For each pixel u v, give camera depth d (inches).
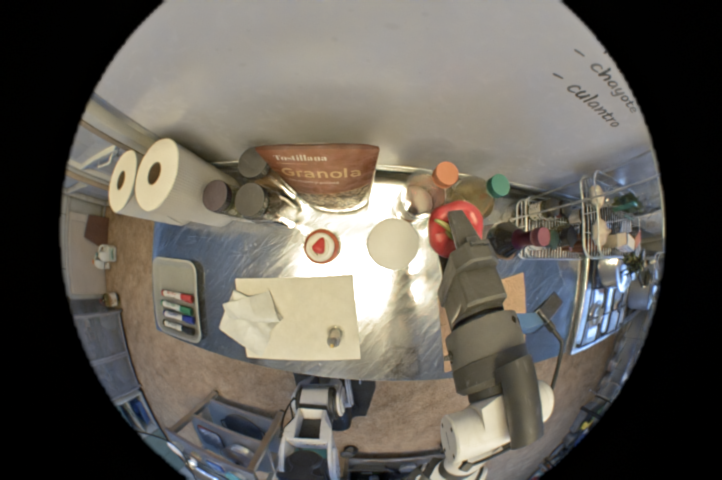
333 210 21.76
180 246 23.20
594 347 55.31
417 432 54.01
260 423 47.67
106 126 9.26
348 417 42.73
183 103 10.12
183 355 55.31
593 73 4.36
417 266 23.20
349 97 11.22
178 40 5.09
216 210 15.86
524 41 5.17
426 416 54.58
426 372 22.28
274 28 6.21
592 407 44.28
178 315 21.71
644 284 17.55
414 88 9.99
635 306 20.68
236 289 22.88
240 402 54.41
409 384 55.59
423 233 23.46
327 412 27.90
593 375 53.82
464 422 6.49
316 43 7.31
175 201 13.82
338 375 22.24
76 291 32.18
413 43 7.05
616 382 38.33
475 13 4.78
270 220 18.70
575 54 4.14
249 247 23.26
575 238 17.03
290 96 11.09
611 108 5.49
